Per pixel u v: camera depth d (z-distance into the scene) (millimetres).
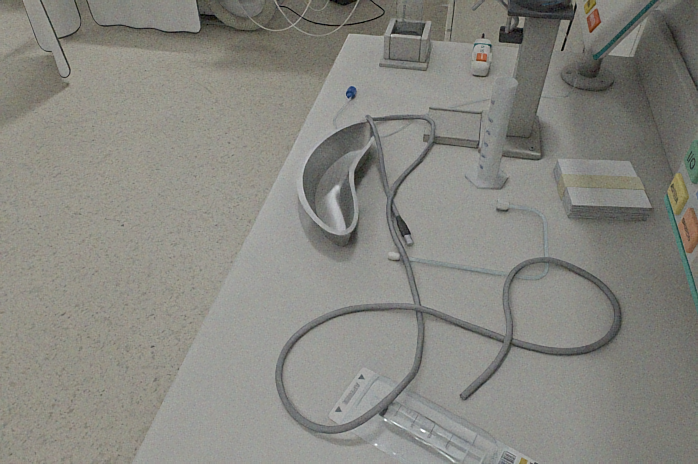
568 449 495
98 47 3109
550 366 556
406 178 780
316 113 907
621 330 587
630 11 763
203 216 2067
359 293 629
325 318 597
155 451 498
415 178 779
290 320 602
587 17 843
